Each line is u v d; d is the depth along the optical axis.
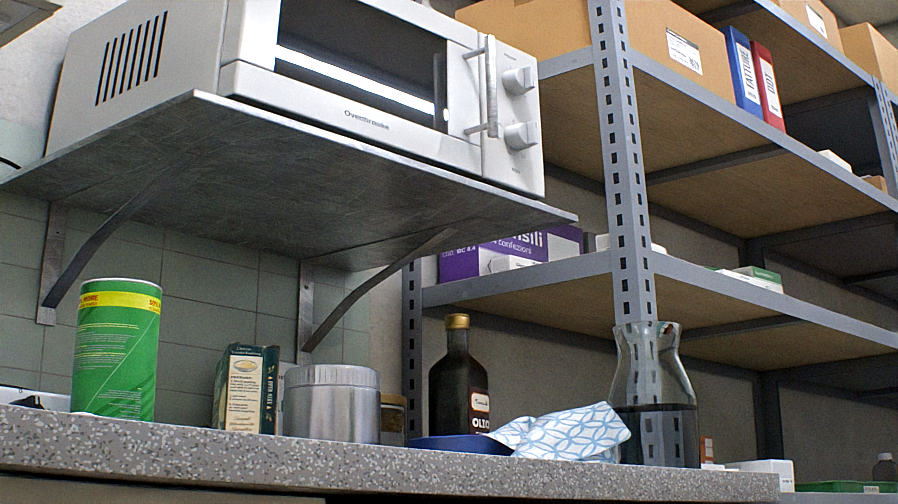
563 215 1.376
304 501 0.738
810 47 2.321
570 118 1.876
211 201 1.298
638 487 0.956
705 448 1.973
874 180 2.528
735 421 2.352
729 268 2.522
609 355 2.068
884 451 2.941
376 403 1.225
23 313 1.222
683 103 1.812
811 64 2.407
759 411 2.437
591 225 2.146
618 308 1.443
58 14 1.373
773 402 2.439
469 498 0.842
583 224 2.127
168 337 1.363
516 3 1.837
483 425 1.403
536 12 1.801
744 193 2.273
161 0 1.209
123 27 1.249
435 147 1.244
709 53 1.939
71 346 1.257
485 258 1.713
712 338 2.079
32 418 0.567
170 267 1.395
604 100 1.561
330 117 1.134
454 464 0.796
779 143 1.923
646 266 1.460
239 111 1.035
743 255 2.584
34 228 1.263
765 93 2.112
